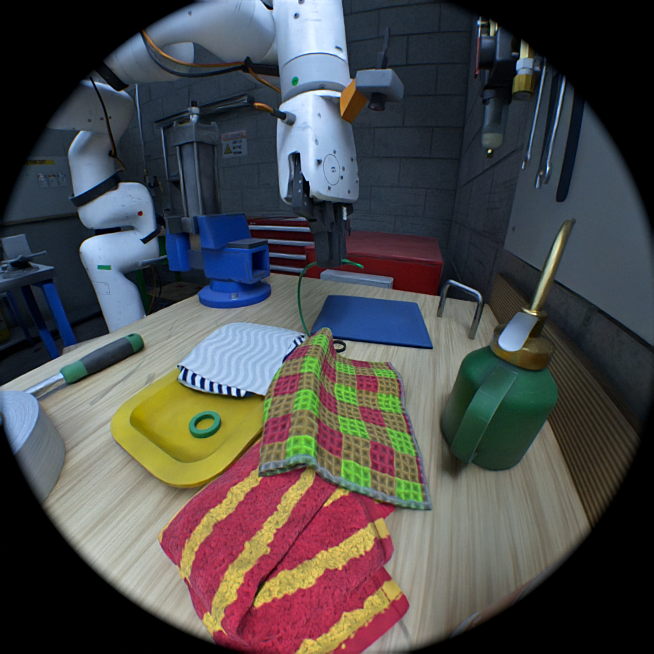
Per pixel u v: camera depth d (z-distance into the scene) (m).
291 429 0.153
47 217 1.964
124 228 2.864
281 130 0.219
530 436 0.151
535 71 0.255
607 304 0.151
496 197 0.579
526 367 0.145
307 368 0.209
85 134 0.362
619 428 0.123
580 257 0.192
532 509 0.139
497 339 0.160
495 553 0.118
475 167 0.922
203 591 0.082
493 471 0.169
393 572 0.115
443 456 0.185
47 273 0.872
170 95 2.036
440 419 0.220
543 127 0.275
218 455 0.158
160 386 0.216
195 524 0.109
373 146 1.661
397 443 0.184
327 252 0.274
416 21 1.220
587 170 0.183
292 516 0.115
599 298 0.161
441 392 0.254
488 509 0.143
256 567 0.090
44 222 2.019
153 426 0.193
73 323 2.185
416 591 0.106
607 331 0.170
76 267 2.417
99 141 0.373
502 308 0.403
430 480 0.167
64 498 0.132
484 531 0.131
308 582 0.096
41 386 0.209
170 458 0.152
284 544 0.102
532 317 0.131
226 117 1.944
